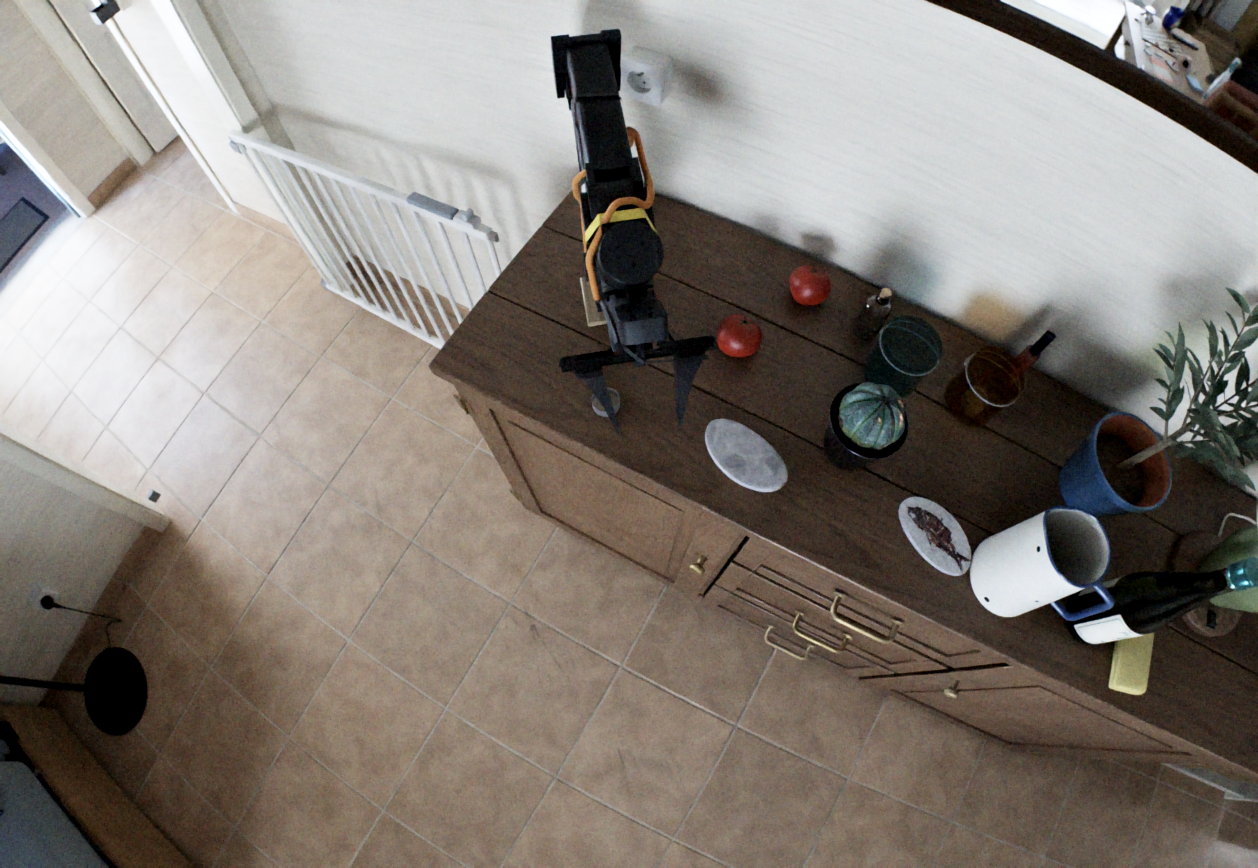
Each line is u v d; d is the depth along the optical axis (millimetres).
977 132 620
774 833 1297
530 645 1510
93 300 2045
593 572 1590
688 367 646
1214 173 468
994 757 1341
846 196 817
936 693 1103
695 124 846
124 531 1484
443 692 1456
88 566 1386
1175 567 697
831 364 860
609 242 565
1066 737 929
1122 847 1188
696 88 787
